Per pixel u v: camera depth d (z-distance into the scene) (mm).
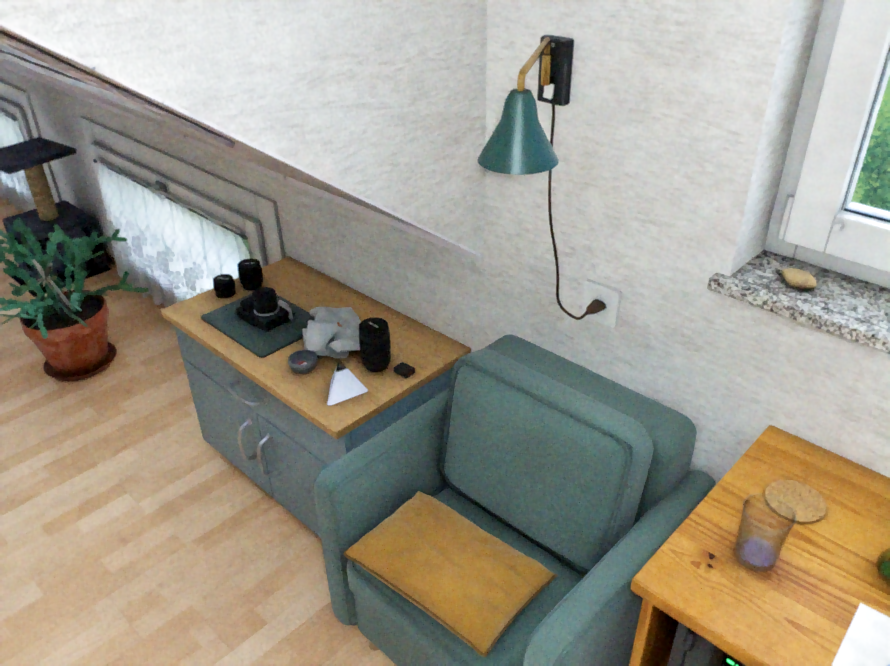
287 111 1197
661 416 1432
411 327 1999
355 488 1503
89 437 2512
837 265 1307
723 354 1390
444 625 1353
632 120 1322
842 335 1182
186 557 2072
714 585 1076
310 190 2119
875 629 1010
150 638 1857
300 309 2079
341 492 1480
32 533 2155
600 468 1339
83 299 2729
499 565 1402
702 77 1201
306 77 1199
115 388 2744
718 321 1368
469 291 1827
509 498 1505
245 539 2123
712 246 1314
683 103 1242
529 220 1592
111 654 1821
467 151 1557
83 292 2644
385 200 1434
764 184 1269
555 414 1399
